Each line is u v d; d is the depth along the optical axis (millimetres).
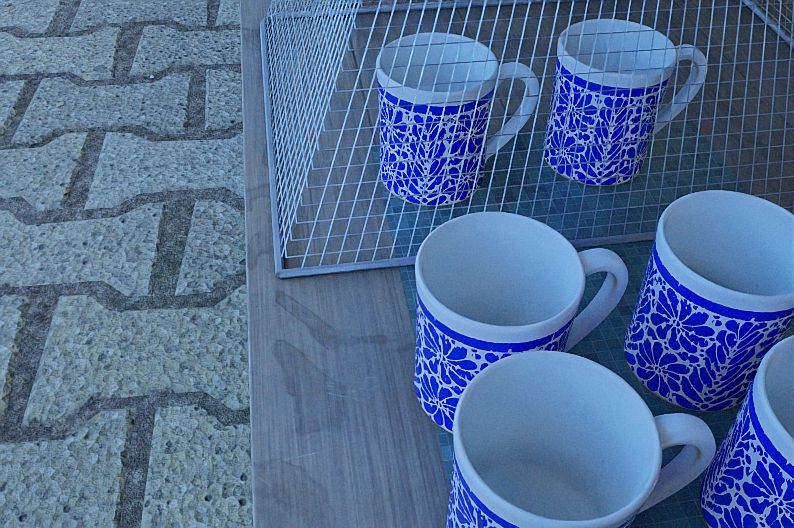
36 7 1176
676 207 413
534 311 431
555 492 386
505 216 403
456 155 527
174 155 901
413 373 448
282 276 500
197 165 887
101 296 739
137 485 594
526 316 439
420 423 423
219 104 982
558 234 391
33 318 718
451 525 347
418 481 397
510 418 361
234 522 570
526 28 761
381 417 426
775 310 367
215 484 592
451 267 418
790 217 405
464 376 377
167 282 753
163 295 741
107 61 1058
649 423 310
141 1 1193
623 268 391
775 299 361
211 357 683
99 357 681
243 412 644
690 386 417
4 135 933
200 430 628
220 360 680
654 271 403
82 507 576
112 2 1190
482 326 346
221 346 692
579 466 372
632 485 323
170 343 694
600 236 536
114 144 915
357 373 448
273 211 544
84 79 1029
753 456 330
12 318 713
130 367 673
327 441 414
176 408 643
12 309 721
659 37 551
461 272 425
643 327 425
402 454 409
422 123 469
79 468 600
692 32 760
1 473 596
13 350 686
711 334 386
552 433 369
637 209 558
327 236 495
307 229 539
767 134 632
